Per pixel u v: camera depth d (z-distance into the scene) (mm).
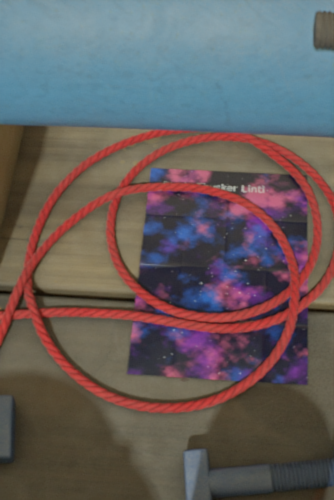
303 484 504
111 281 609
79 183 656
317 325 583
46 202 641
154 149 672
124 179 649
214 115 452
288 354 571
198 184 642
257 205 637
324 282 593
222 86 433
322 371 565
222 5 416
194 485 507
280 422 547
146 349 577
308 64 421
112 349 579
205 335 581
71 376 565
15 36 428
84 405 558
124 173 660
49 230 634
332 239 620
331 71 421
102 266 616
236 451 537
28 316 590
